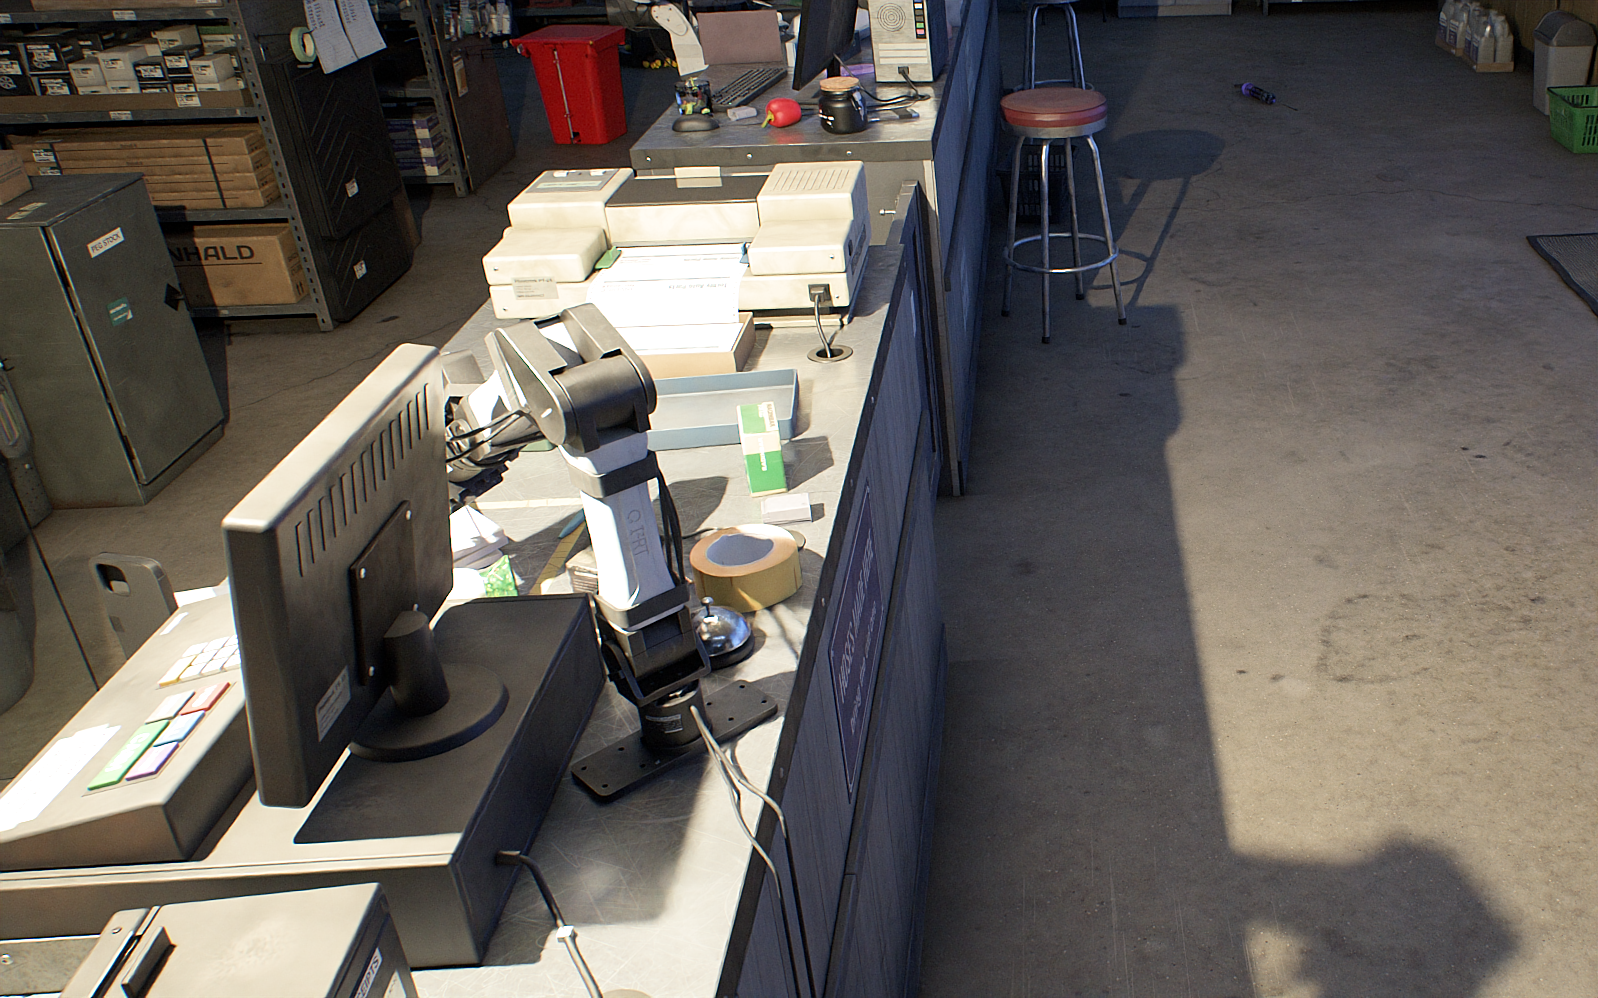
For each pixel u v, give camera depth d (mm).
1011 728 3117
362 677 1255
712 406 2202
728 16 4347
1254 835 2811
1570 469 4146
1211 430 4400
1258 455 4248
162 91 4818
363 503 1223
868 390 2260
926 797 2756
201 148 4925
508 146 7187
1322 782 2947
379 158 5413
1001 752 3045
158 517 3996
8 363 3841
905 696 2547
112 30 4930
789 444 2093
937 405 3887
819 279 2439
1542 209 6300
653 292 2385
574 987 1200
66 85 4793
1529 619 3466
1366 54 9186
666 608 1416
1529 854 2755
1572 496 4004
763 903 1377
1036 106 4744
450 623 1484
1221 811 2873
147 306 4073
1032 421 4471
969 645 3397
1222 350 4950
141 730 1248
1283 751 3037
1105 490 4068
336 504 1166
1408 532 3839
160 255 4142
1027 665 3323
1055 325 5172
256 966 1046
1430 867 2727
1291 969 2510
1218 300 5372
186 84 4817
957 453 3991
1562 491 4030
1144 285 5523
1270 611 3510
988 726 3124
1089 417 4491
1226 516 3928
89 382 3881
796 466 2031
